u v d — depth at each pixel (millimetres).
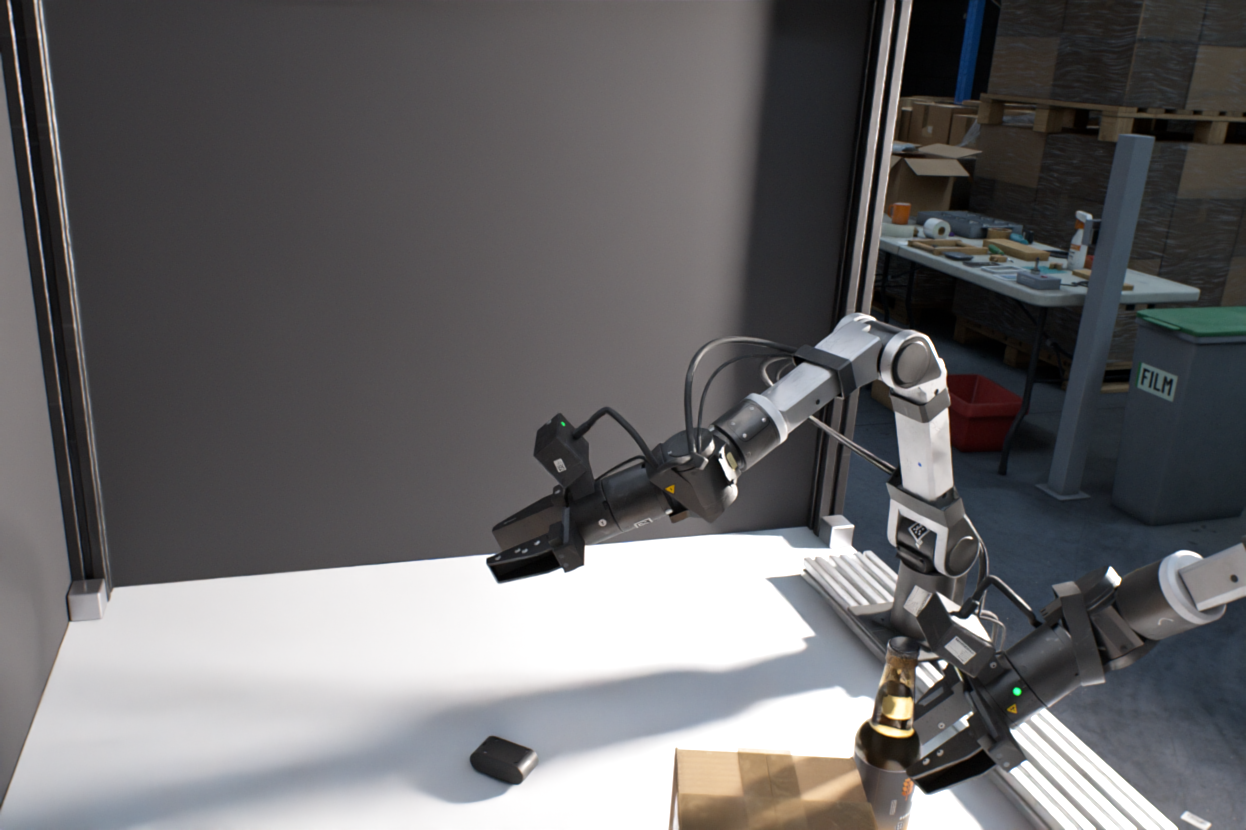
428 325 1367
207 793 1009
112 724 1099
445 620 1329
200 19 1176
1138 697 2651
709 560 1523
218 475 1352
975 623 930
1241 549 777
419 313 1359
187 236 1247
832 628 1361
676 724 1151
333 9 1212
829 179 1465
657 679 1231
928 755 923
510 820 996
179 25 1172
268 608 1333
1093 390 3732
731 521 1606
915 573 1253
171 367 1291
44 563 1178
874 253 1479
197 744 1076
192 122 1208
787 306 1512
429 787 1034
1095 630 894
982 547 1328
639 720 1154
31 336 1169
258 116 1226
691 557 1529
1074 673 896
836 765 913
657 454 1010
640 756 1096
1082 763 1076
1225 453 3631
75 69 1157
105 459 1304
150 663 1206
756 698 1205
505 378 1423
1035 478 4020
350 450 1393
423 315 1361
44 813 972
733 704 1192
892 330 1087
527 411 1448
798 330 1530
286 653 1240
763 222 1457
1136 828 1001
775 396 1053
